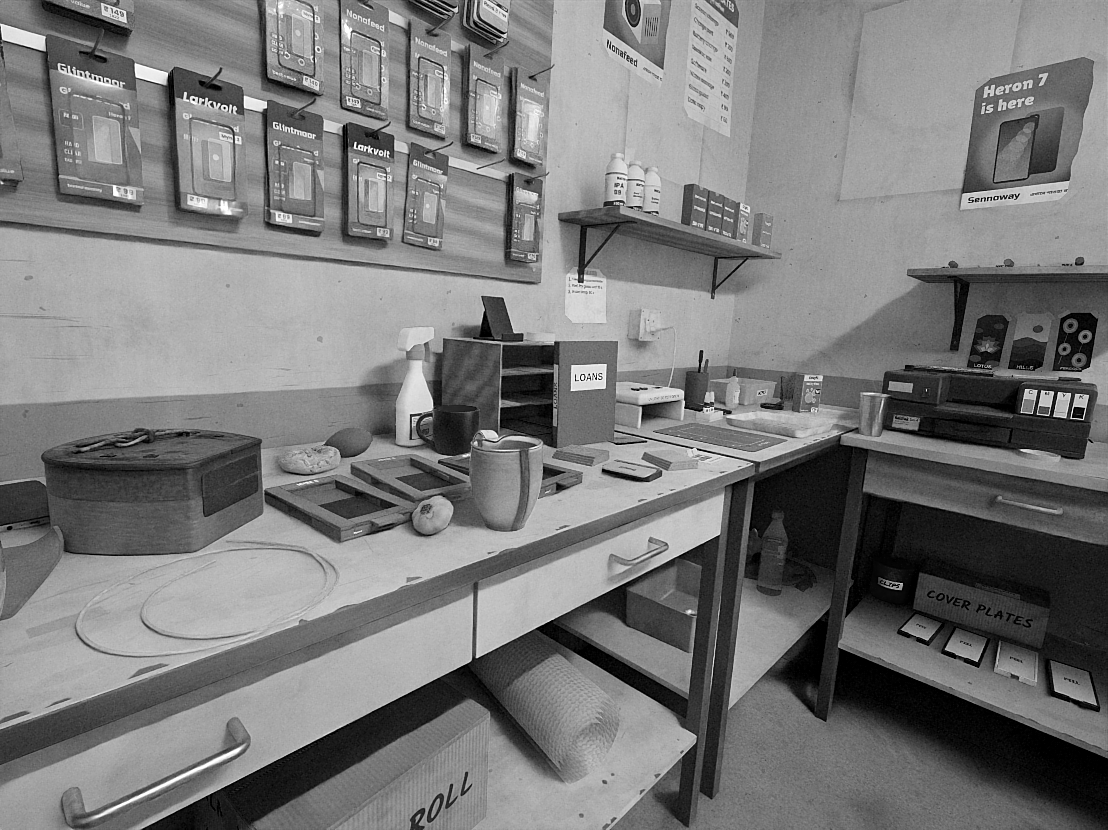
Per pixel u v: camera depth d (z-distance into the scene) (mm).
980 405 1458
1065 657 1470
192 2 813
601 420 1153
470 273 1243
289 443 1026
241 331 939
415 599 531
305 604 480
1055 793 1325
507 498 637
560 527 687
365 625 528
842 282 1913
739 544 1154
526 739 1114
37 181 726
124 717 396
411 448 1041
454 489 755
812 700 1613
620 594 1725
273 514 681
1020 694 1306
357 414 1114
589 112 1453
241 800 719
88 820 359
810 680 1705
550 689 1057
